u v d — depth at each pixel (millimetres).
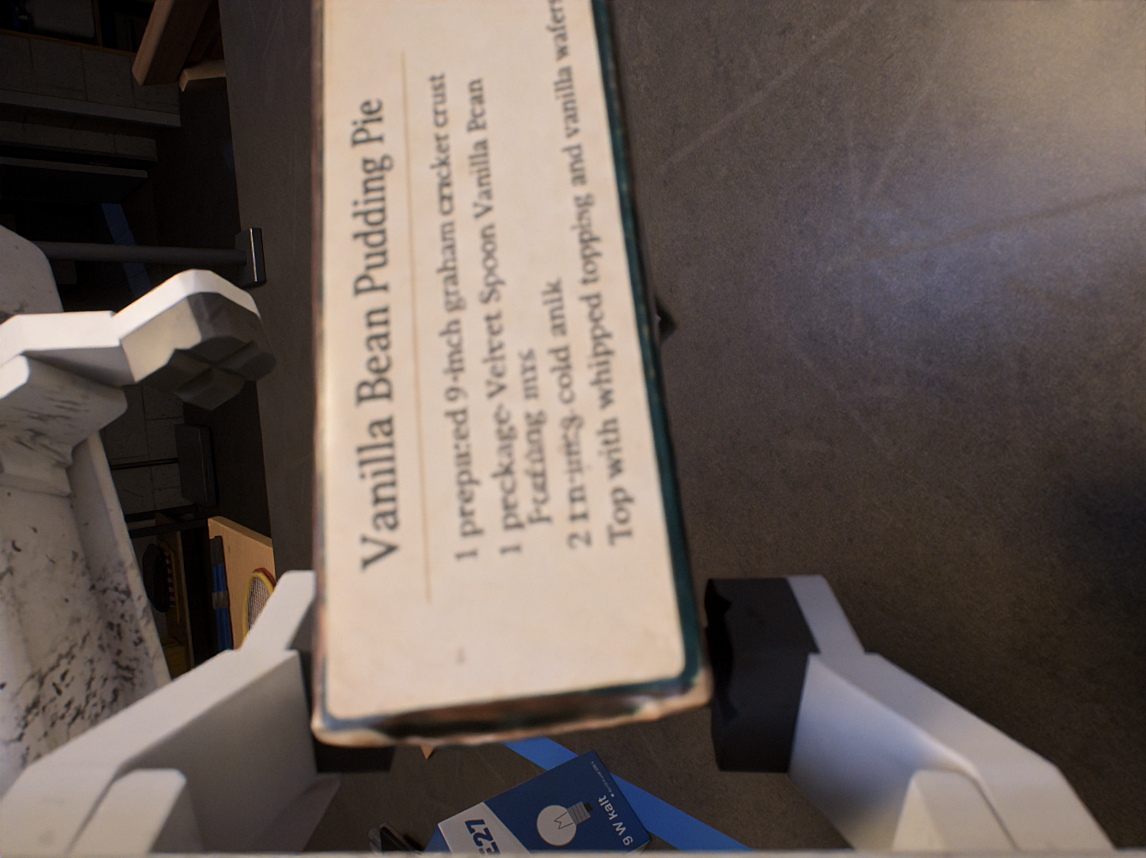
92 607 145
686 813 449
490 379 71
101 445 160
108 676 140
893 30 310
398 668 65
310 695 85
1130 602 269
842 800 84
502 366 72
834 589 358
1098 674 279
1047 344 280
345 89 83
